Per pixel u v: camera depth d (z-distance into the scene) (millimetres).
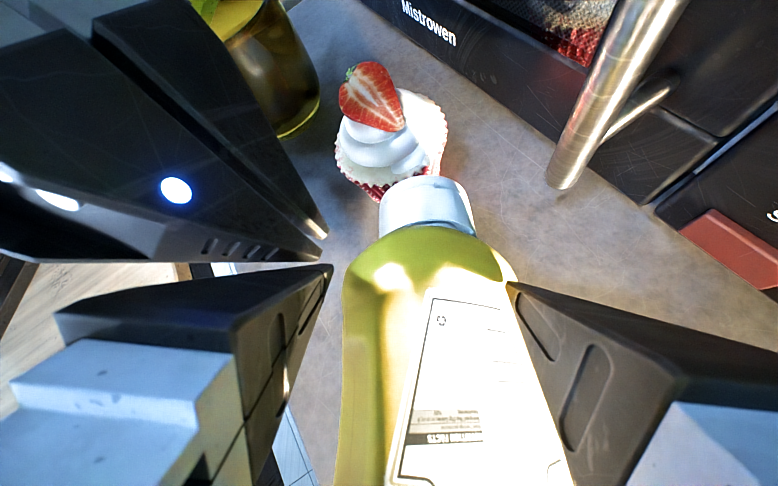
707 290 133
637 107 94
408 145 146
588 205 161
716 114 92
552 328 67
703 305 132
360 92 135
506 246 164
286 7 1574
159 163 51
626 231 151
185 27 63
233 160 67
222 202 59
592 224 156
